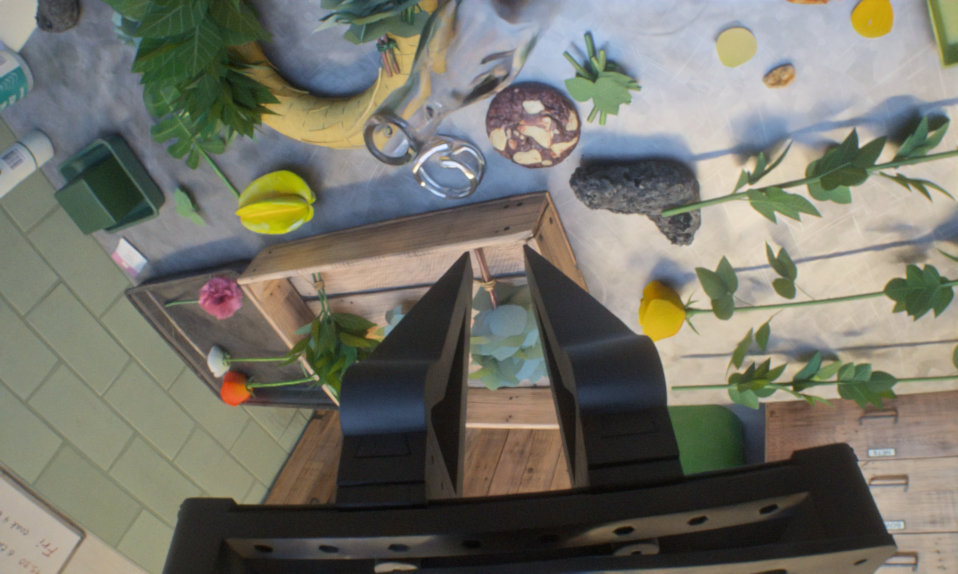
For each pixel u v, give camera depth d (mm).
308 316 830
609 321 144
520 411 764
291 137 634
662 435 116
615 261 612
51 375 1725
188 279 836
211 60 485
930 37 359
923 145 398
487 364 652
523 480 2009
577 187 514
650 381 120
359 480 117
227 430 2352
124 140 729
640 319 598
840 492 100
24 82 687
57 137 775
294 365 976
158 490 2025
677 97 469
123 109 688
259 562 131
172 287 942
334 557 116
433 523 110
